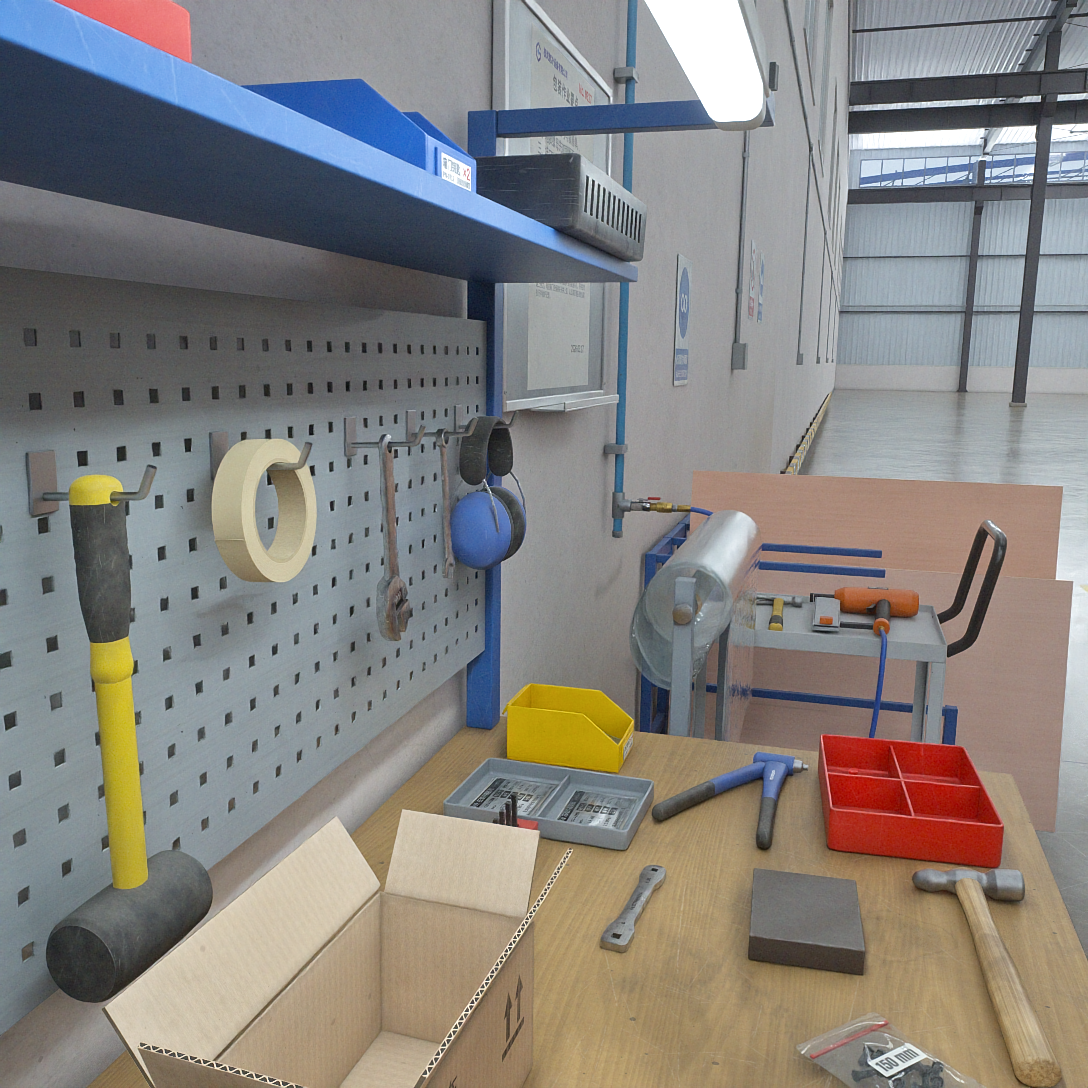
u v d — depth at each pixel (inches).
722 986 35.55
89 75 14.78
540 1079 30.86
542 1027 33.23
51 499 25.19
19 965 25.66
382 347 43.30
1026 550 123.72
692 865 43.97
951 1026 33.65
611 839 45.08
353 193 25.11
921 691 107.15
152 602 29.71
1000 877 41.21
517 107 61.70
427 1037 32.23
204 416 31.56
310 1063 28.44
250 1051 25.50
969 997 35.19
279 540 33.43
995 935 37.36
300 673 38.31
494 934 30.89
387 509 40.54
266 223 31.23
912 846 44.63
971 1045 32.74
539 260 41.73
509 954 26.26
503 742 57.61
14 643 24.80
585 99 76.55
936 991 35.49
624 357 91.97
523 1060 30.32
